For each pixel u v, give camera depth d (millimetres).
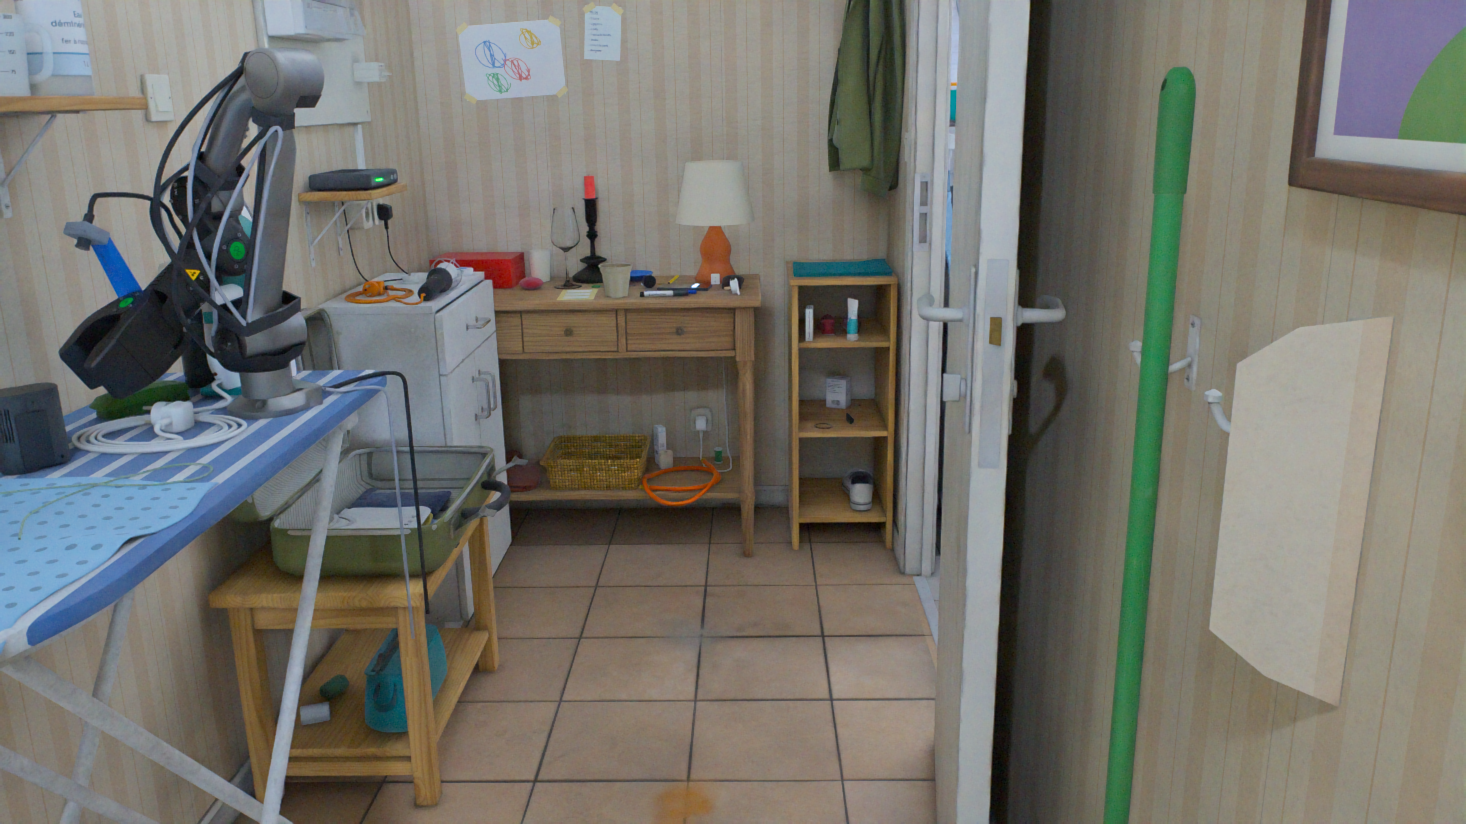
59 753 1579
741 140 3327
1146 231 1163
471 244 3427
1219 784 996
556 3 3236
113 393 1362
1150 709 1169
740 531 3419
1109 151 1280
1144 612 1004
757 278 3331
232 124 1422
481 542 2519
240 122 1426
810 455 3563
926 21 2702
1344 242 775
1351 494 751
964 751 1353
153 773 1824
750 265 3425
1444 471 665
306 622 1540
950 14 2707
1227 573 803
